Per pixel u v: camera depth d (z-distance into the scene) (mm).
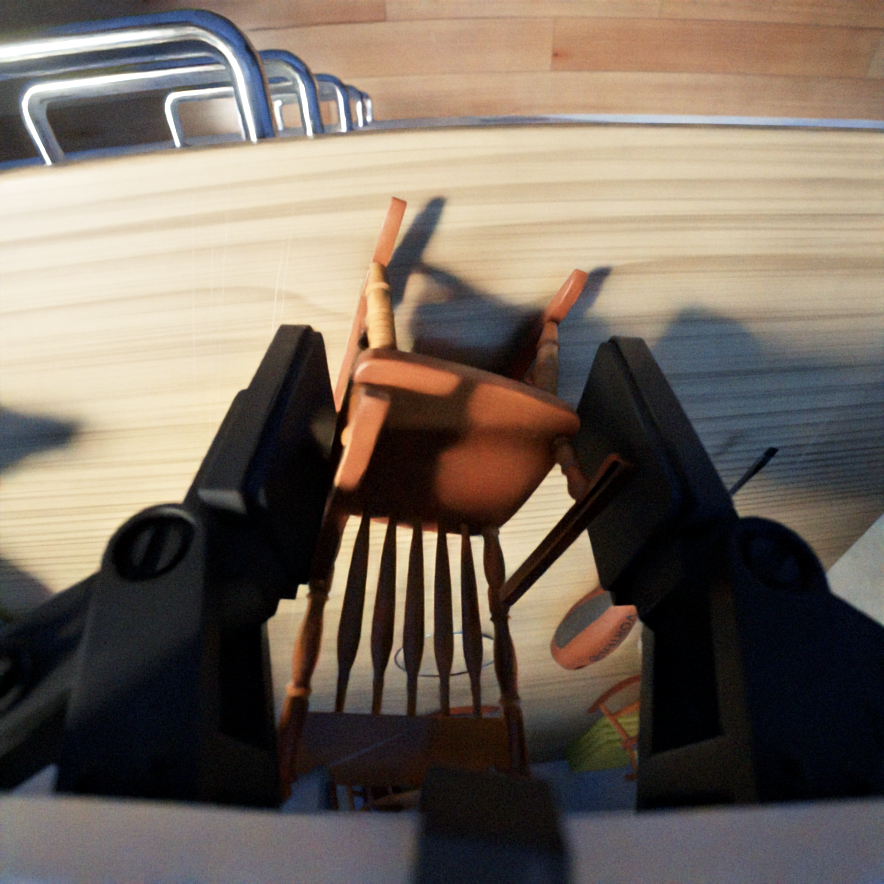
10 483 126
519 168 85
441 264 96
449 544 163
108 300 94
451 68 737
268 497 54
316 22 678
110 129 742
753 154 85
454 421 76
